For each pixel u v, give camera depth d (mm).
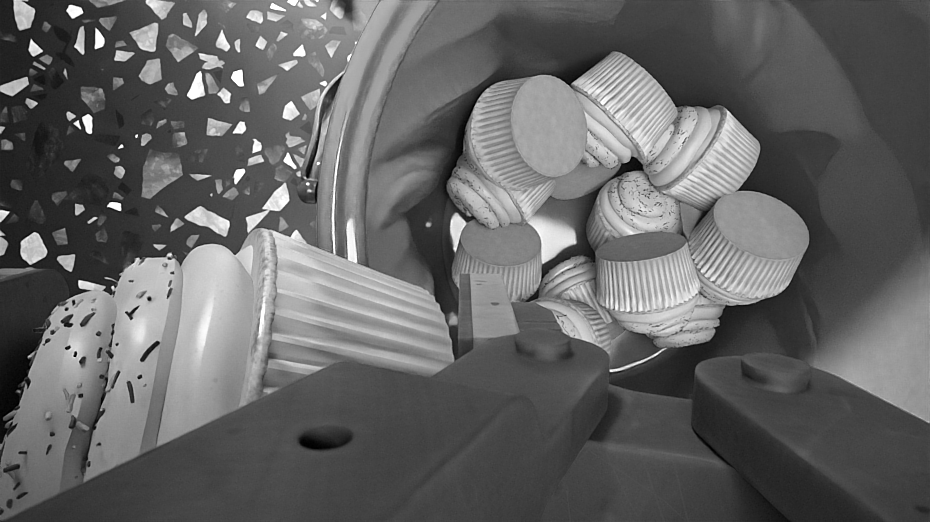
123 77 458
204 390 75
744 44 322
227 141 459
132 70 458
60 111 458
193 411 74
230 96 459
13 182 457
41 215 457
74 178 457
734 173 359
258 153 459
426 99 254
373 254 209
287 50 460
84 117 458
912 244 283
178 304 83
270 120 460
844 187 326
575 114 332
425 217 350
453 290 451
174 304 82
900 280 288
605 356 55
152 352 76
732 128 358
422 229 340
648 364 454
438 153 338
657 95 336
